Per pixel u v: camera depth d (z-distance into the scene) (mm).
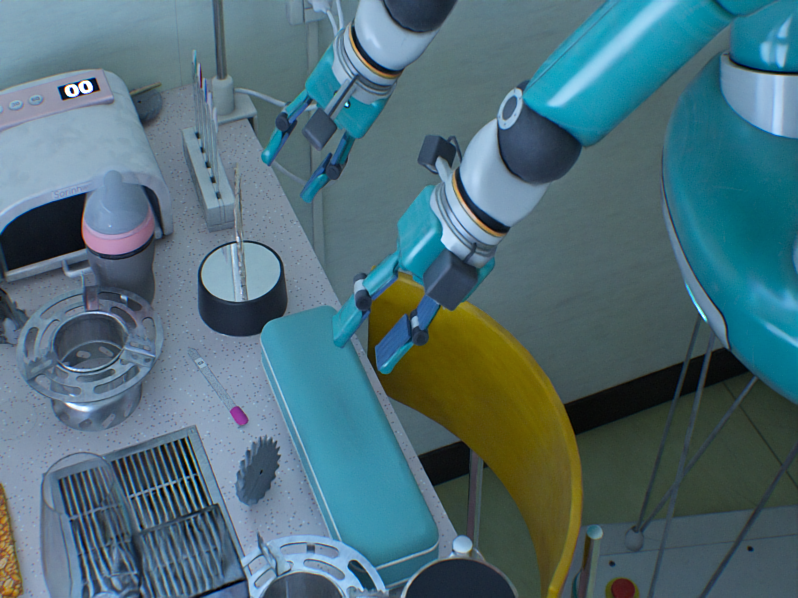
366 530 1335
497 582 1205
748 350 1494
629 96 1149
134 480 1520
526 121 1192
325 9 1868
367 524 1340
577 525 1334
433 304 1309
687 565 2077
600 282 2416
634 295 2465
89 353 1575
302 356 1489
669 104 2282
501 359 1514
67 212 1713
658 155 2327
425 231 1247
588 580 1435
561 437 1419
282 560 1304
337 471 1383
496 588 1201
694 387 2637
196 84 1921
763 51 1635
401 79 2057
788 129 1635
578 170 2274
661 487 2488
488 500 2469
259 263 1618
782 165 1605
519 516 2445
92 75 1753
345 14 1967
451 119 2127
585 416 2555
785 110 1631
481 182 1223
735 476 2505
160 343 1496
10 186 1619
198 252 1690
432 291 1250
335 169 1483
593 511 2452
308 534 1408
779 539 2108
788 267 1485
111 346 1558
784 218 1540
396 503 1357
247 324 1586
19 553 1387
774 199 1564
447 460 2470
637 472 2512
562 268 2365
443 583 1204
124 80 1883
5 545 1374
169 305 1628
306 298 1637
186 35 1887
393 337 1342
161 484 1538
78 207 1719
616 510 2454
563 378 2496
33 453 1475
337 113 1380
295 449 1483
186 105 1888
